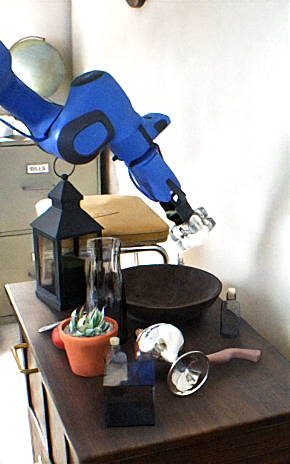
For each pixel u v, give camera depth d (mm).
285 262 1524
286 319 1557
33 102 1309
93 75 1270
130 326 1465
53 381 1238
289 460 1280
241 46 1564
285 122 1439
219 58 1674
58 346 1336
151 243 1836
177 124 1976
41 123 1325
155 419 1154
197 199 1918
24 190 2498
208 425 1150
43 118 1326
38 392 1573
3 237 2552
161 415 1166
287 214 1487
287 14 1371
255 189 1602
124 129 1330
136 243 1818
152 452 1101
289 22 1369
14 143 2441
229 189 1726
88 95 1265
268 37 1451
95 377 1263
